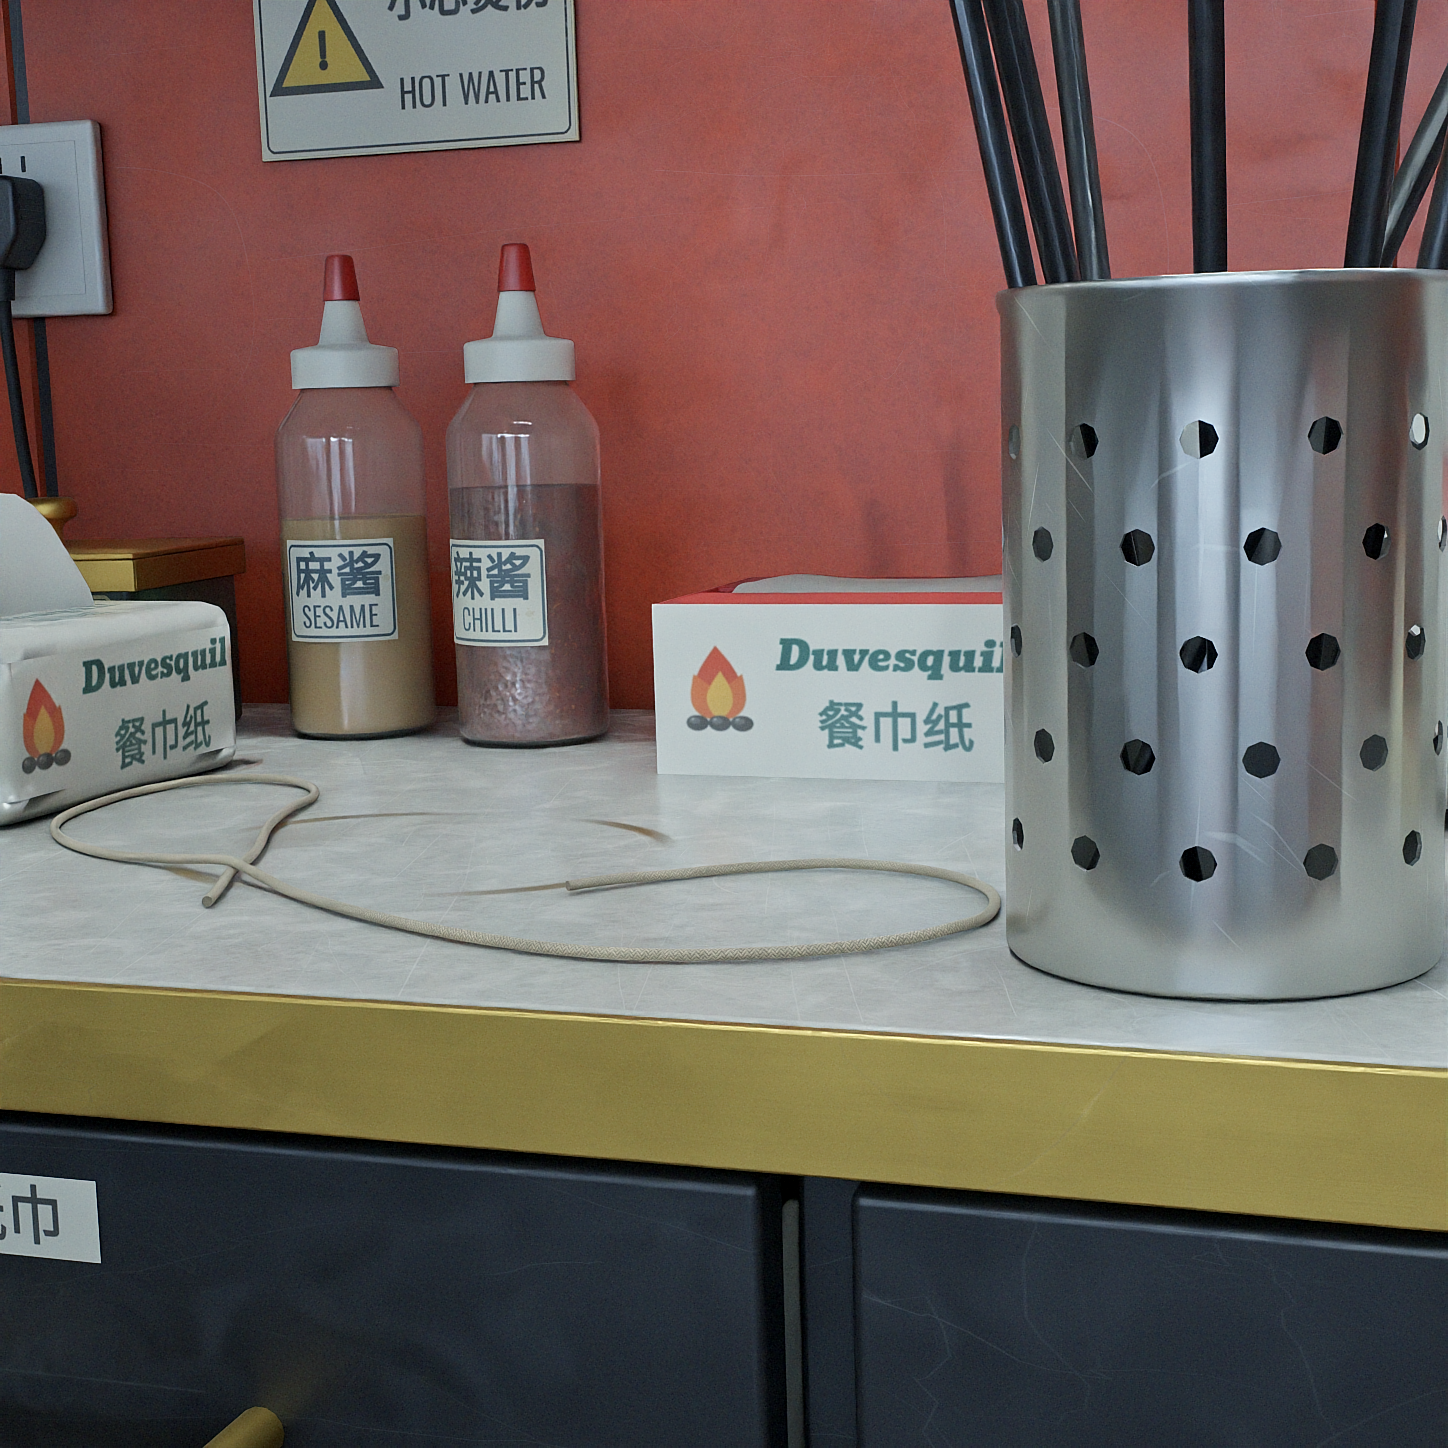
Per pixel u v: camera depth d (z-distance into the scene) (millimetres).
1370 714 452
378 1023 478
